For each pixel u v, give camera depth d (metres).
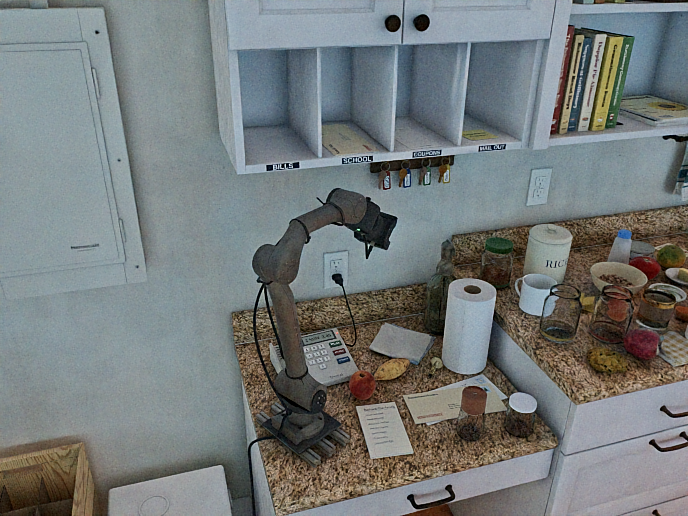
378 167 1.621
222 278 1.647
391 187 1.679
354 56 1.447
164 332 1.668
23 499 1.690
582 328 1.544
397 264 1.802
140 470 1.858
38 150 1.267
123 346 1.649
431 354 1.695
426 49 1.433
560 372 1.381
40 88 1.216
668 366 1.405
